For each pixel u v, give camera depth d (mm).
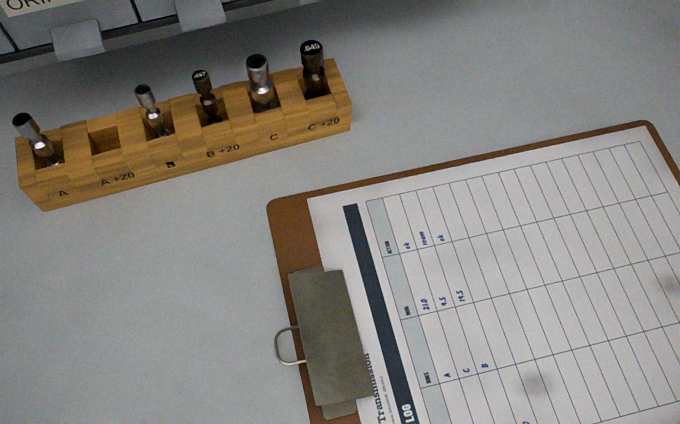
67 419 404
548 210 468
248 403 408
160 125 455
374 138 503
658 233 458
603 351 418
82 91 528
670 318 428
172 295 443
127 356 423
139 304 440
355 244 456
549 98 521
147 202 478
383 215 467
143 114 468
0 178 489
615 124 508
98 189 470
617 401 403
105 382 415
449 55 543
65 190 459
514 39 551
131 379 416
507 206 470
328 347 412
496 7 569
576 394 405
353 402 403
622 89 524
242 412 405
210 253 458
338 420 399
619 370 412
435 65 538
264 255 457
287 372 417
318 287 433
